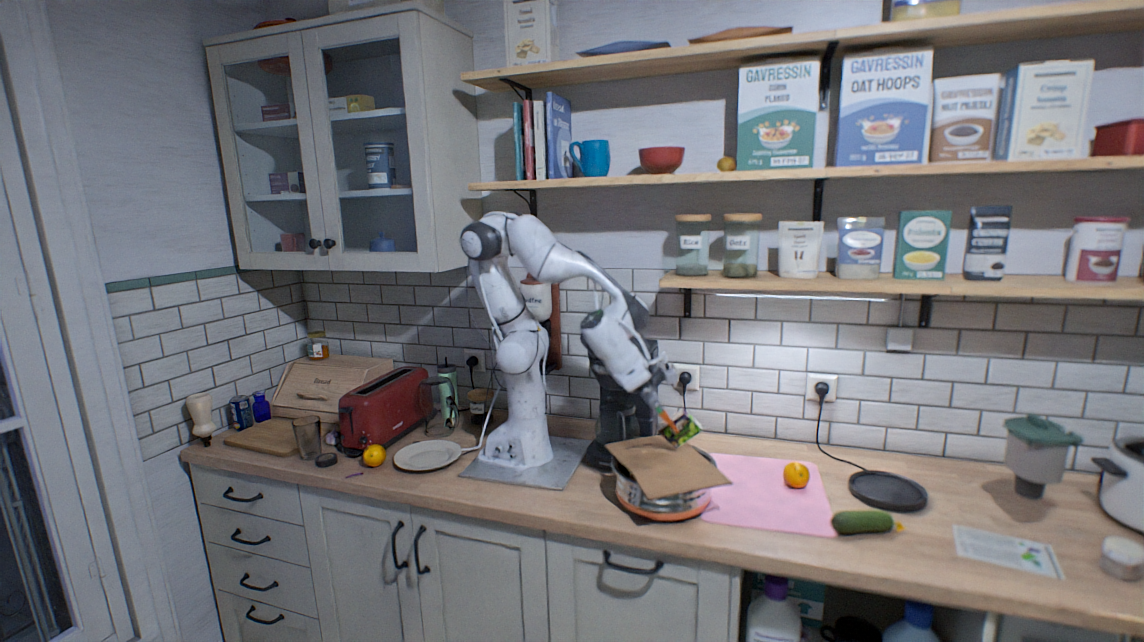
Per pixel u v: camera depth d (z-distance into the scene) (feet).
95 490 5.270
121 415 5.317
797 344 5.408
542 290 5.827
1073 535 3.948
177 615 5.917
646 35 5.265
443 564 5.021
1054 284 4.167
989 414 4.972
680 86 5.262
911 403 5.176
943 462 5.086
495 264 4.922
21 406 4.721
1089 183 4.378
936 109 4.292
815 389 5.354
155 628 5.746
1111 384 4.610
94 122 5.028
